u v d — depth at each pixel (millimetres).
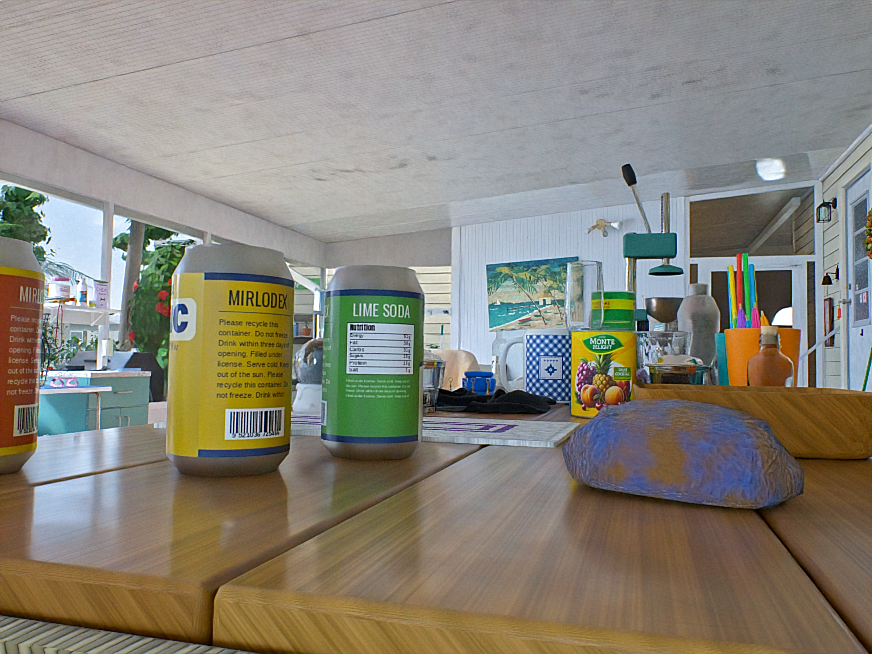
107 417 4523
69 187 4784
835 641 161
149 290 6553
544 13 3495
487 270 8091
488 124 4983
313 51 3719
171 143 4914
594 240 7801
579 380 828
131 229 12368
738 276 867
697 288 1522
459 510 296
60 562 211
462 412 869
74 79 3849
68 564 210
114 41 3475
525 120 4957
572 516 288
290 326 395
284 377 388
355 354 439
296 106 4427
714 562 224
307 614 184
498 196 7003
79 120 4402
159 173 5546
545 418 801
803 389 626
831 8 3655
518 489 347
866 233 5470
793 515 297
